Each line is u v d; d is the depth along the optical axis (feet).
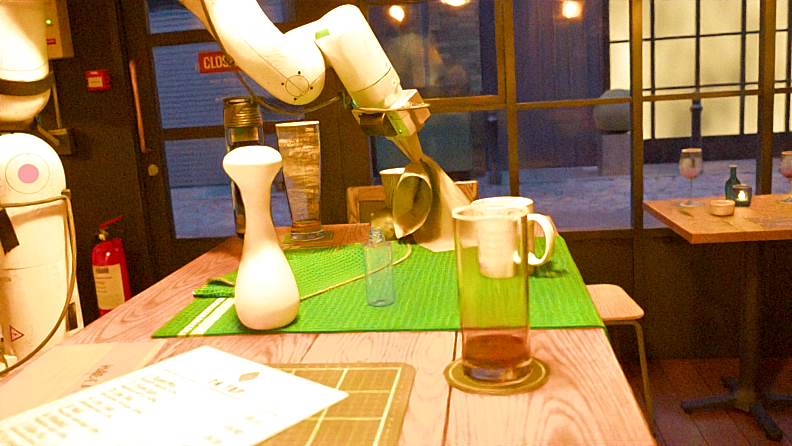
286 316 2.560
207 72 10.218
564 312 2.526
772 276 9.779
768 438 7.792
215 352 2.346
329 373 2.137
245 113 4.094
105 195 10.796
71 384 2.169
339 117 10.072
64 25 10.196
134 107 10.513
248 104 4.093
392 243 3.799
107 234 10.549
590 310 2.523
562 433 1.693
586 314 2.479
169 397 2.017
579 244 10.038
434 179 3.735
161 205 10.787
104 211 10.850
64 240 2.891
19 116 2.752
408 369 2.125
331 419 1.835
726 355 10.077
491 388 1.959
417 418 1.823
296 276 3.092
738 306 9.920
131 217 10.812
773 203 8.412
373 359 2.243
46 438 1.810
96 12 10.255
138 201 10.696
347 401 1.935
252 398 1.979
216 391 2.039
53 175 2.789
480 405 1.871
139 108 10.331
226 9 3.011
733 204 7.894
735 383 8.928
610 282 10.087
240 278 2.551
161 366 2.252
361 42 3.211
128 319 2.840
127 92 10.402
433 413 1.845
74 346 2.517
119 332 2.684
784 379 9.282
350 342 2.409
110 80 10.429
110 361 2.344
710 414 8.501
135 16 10.266
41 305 2.816
